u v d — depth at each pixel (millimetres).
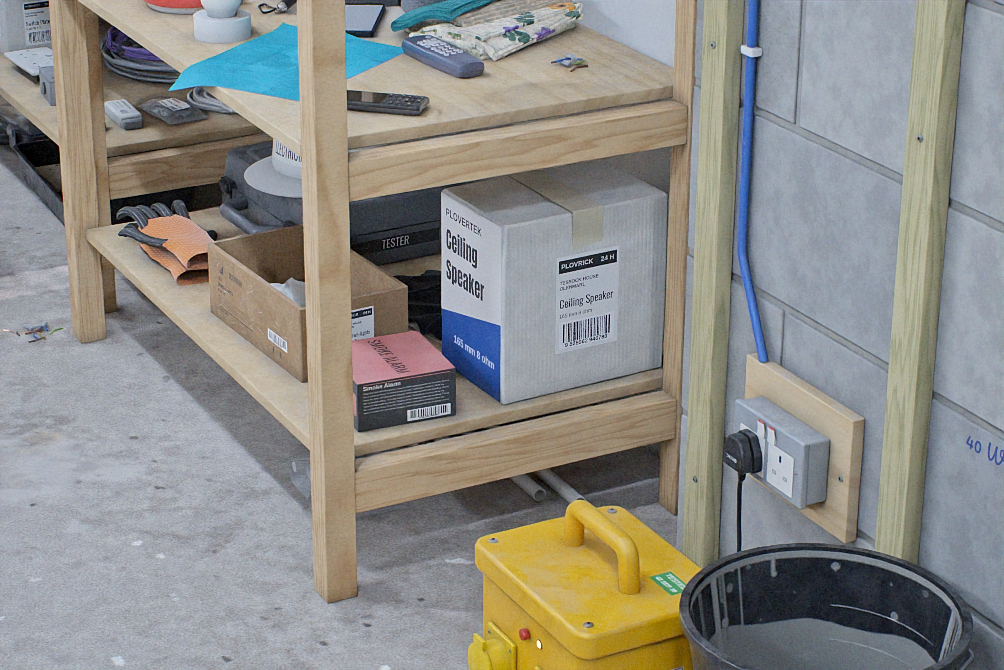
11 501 3346
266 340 3321
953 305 2534
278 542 3236
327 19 2781
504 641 2795
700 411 2998
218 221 3837
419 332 3234
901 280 2567
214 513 3315
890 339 2649
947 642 2560
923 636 2610
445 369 3119
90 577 3143
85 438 3538
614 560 2776
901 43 2533
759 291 2878
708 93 2844
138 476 3421
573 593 2703
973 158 2460
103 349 3849
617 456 3490
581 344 3208
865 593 2659
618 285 3207
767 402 2852
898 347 2594
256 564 3178
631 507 3338
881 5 2552
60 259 4222
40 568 3165
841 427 2734
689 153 3104
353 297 3244
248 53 3229
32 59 4299
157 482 3404
